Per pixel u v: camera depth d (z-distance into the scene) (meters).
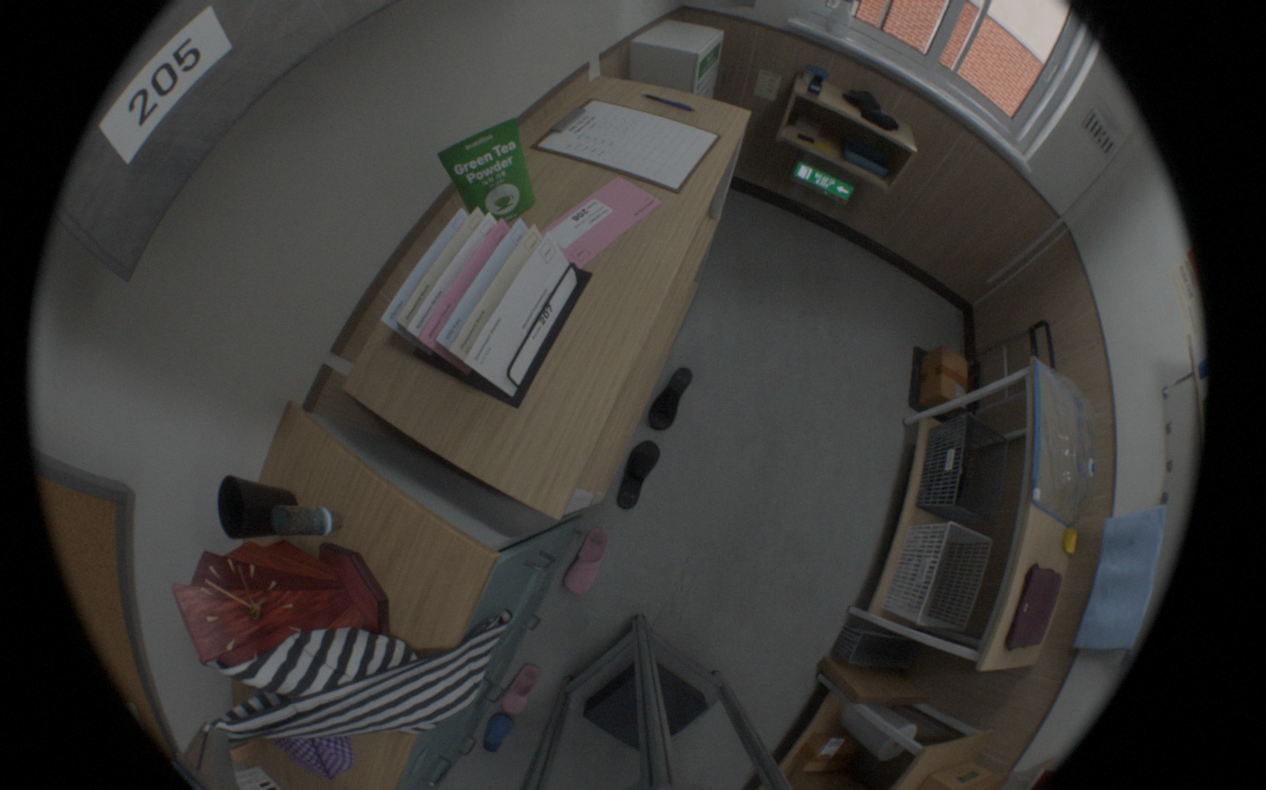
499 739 0.882
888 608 0.899
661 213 0.551
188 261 0.167
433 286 0.422
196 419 0.222
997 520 0.823
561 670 1.050
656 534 1.212
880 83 0.791
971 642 0.613
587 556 1.179
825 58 0.828
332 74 0.217
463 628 0.296
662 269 0.516
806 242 1.590
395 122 0.348
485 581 0.315
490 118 0.510
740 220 1.629
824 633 1.050
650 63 0.792
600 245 0.528
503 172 0.468
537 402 0.459
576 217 0.548
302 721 0.112
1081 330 0.552
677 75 0.802
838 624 1.056
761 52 0.938
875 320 1.454
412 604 0.298
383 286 0.483
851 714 0.757
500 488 0.426
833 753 0.661
